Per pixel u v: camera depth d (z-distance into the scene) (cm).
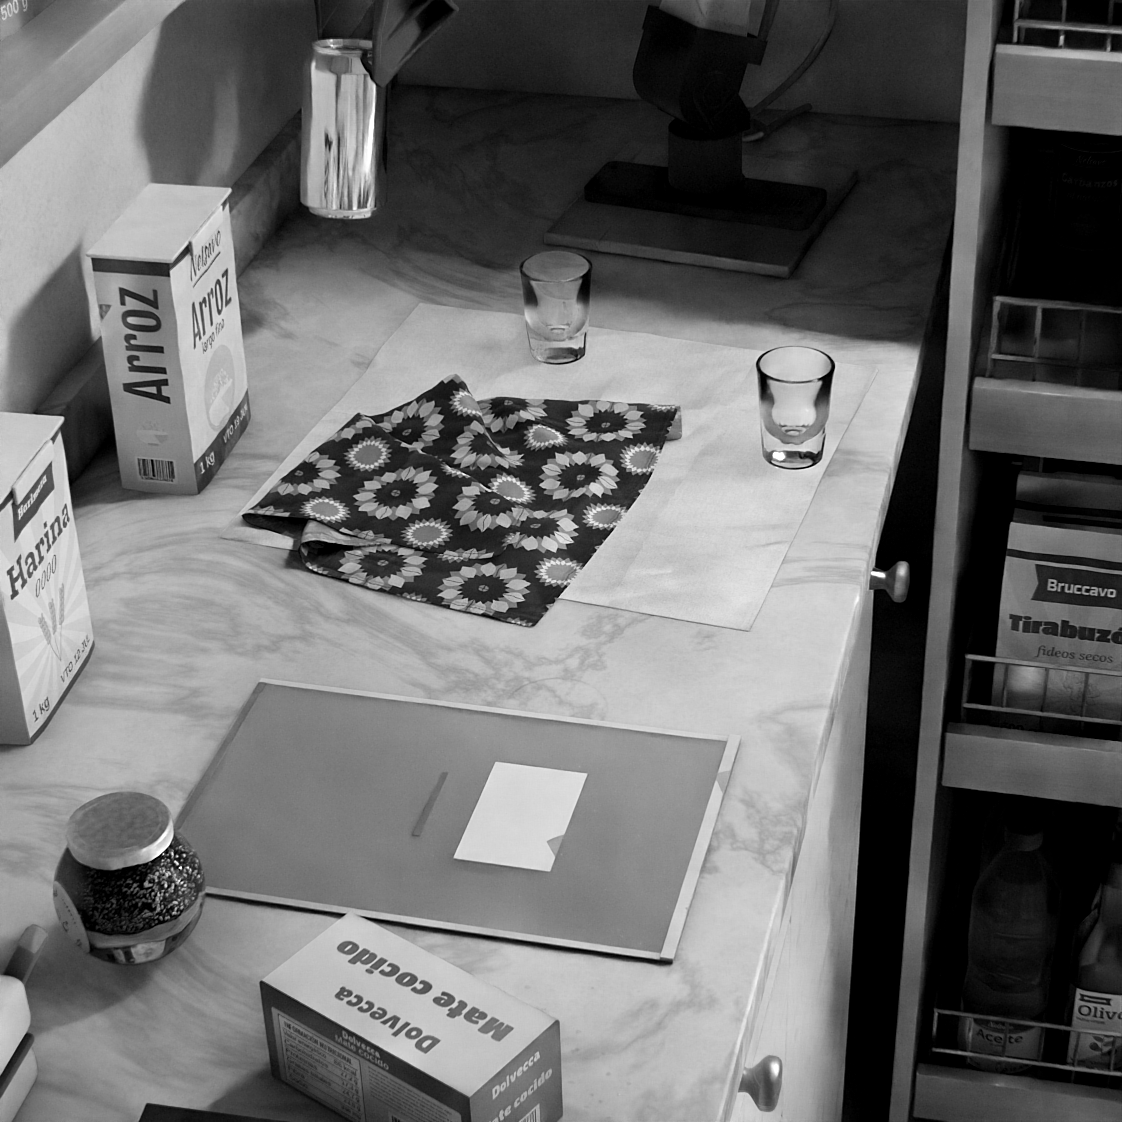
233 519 164.0
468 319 188.4
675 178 201.1
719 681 146.7
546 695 146.0
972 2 166.3
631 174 206.5
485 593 155.1
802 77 222.0
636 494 165.0
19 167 159.0
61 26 102.9
